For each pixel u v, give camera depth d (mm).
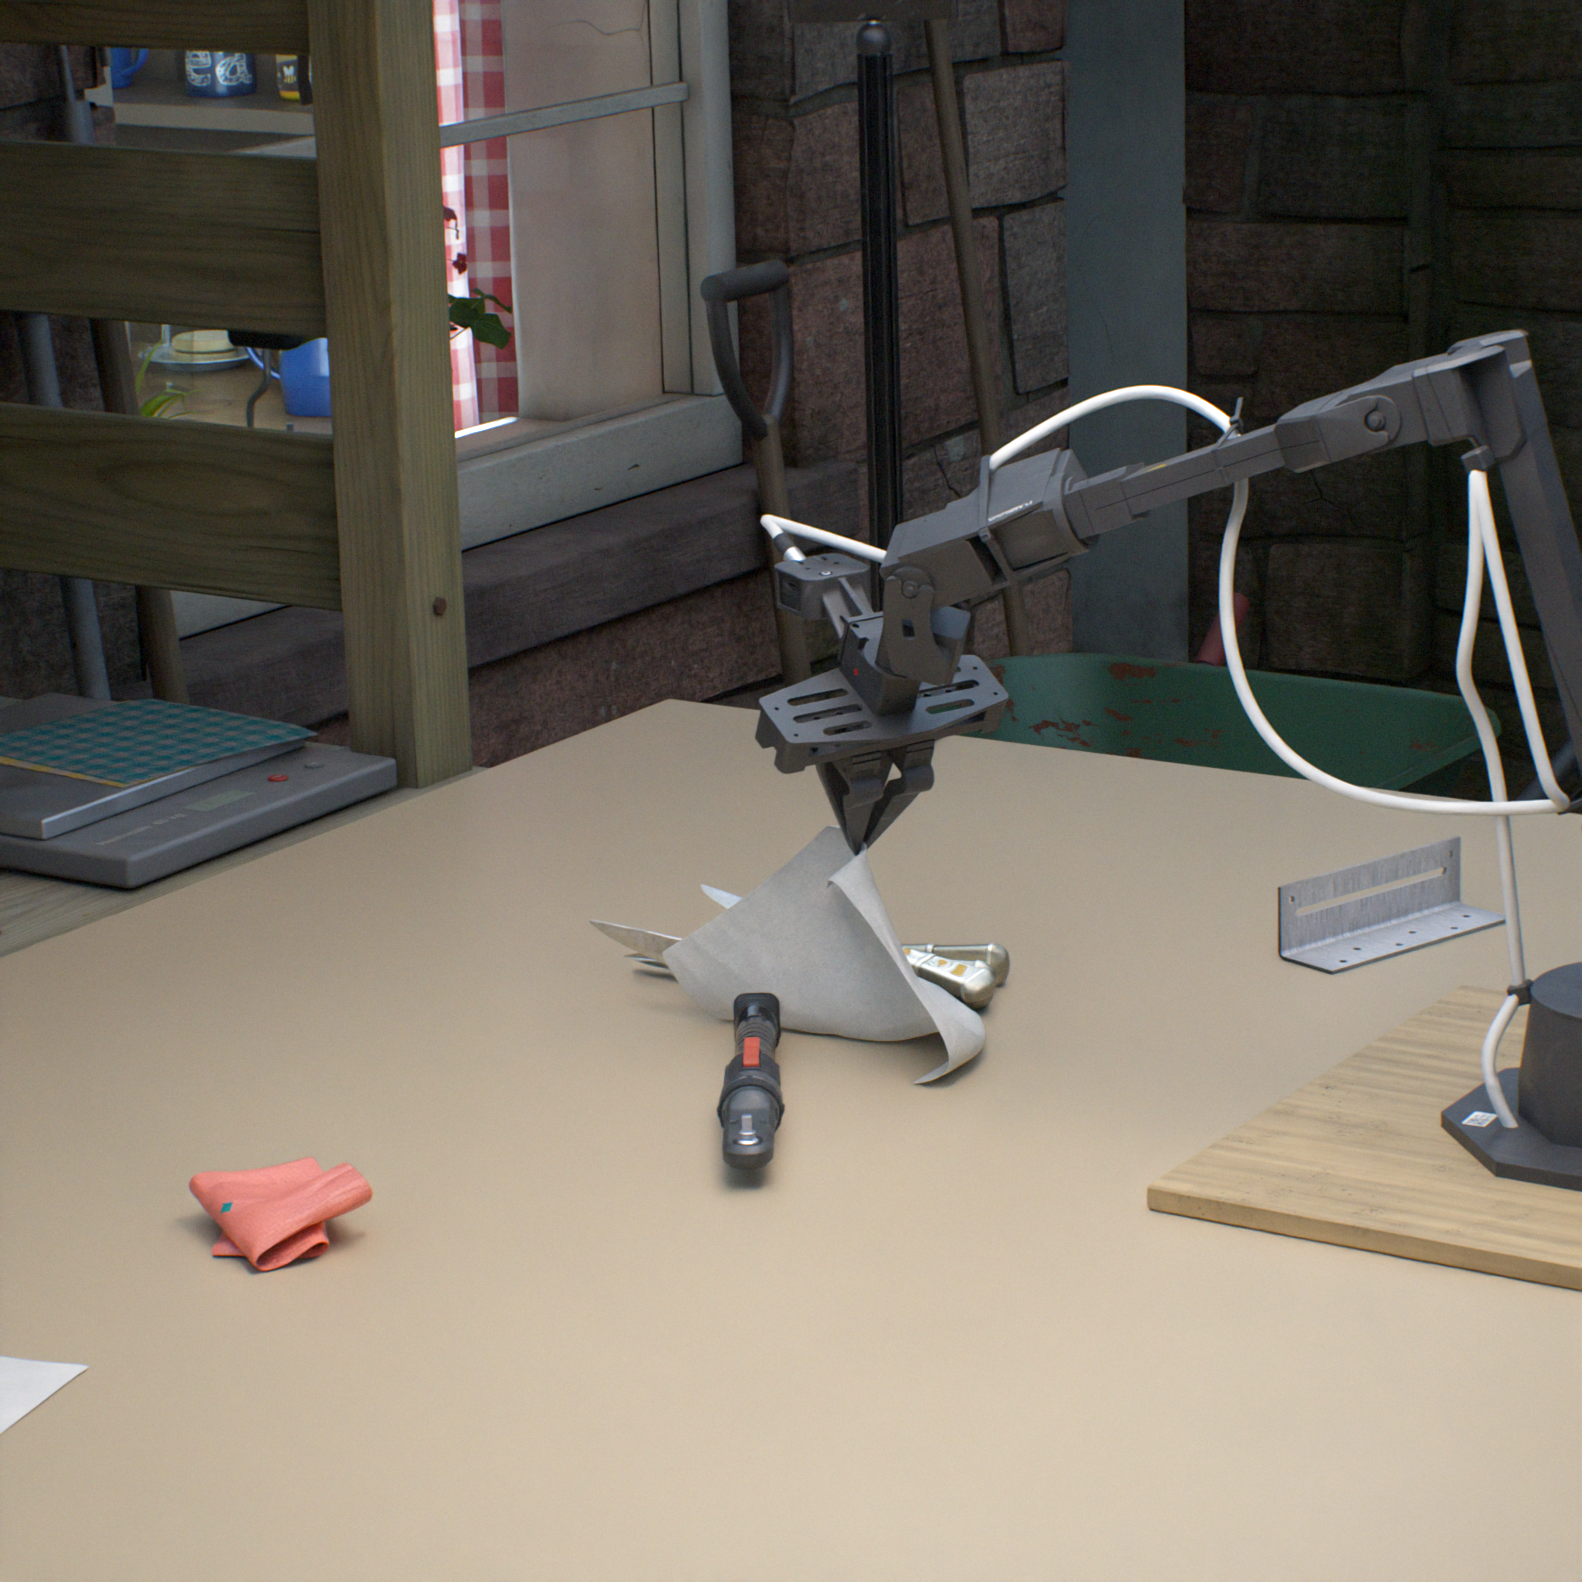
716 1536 2080
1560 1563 2026
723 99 5035
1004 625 5525
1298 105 6378
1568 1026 2465
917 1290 2366
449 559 3584
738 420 5133
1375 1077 2626
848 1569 2041
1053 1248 2418
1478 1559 2032
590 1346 2306
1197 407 2570
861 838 2723
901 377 5261
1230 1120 2606
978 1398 2225
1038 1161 2550
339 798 3515
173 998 2894
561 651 4765
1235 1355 2268
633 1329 2326
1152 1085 2670
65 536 3808
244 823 3420
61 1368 2296
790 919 2768
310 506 3650
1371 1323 2303
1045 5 5430
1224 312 6518
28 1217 2514
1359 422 2431
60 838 3371
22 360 4006
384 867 3171
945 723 2665
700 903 3061
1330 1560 2035
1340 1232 2405
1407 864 2958
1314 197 6382
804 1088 2684
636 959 2915
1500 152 6311
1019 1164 2546
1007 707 4929
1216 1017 2789
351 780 3525
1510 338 2460
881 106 3328
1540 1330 2288
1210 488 2506
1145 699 4914
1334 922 2924
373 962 2955
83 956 2988
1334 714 4793
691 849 3191
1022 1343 2292
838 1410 2216
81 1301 2389
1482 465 2404
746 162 5066
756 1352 2291
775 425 4959
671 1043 2773
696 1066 2729
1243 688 2537
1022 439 2612
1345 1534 2061
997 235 5402
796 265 5064
